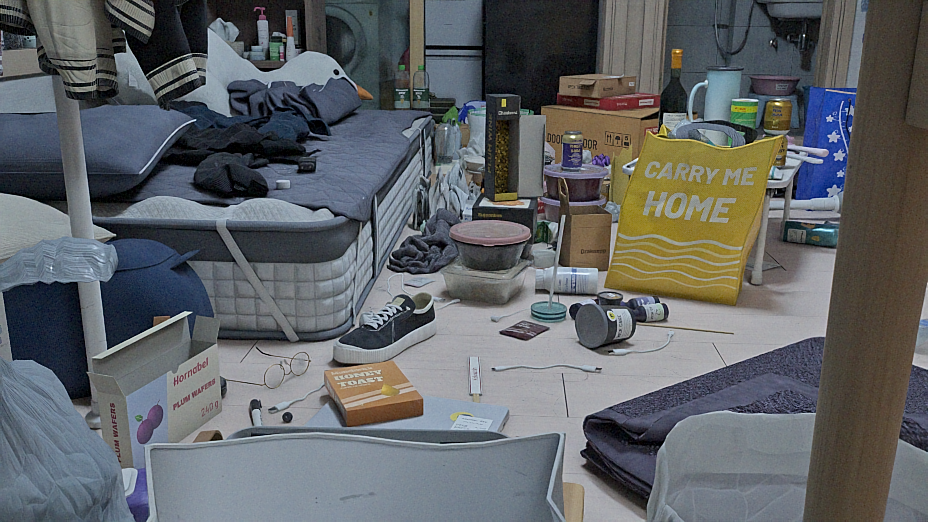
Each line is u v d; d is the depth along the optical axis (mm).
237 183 1849
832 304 408
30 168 1723
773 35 5411
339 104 3093
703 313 1944
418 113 3451
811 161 2327
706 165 1918
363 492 753
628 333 1741
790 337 1803
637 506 1176
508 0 4402
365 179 2087
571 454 1314
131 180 1739
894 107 364
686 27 5564
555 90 4515
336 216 1764
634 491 1213
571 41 4439
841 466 414
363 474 748
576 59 4463
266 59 4010
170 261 1530
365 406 1365
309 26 3818
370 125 2988
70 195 1288
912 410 1295
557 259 1882
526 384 1562
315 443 739
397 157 2476
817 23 5375
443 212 2440
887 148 369
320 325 1751
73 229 1304
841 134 2896
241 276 1721
